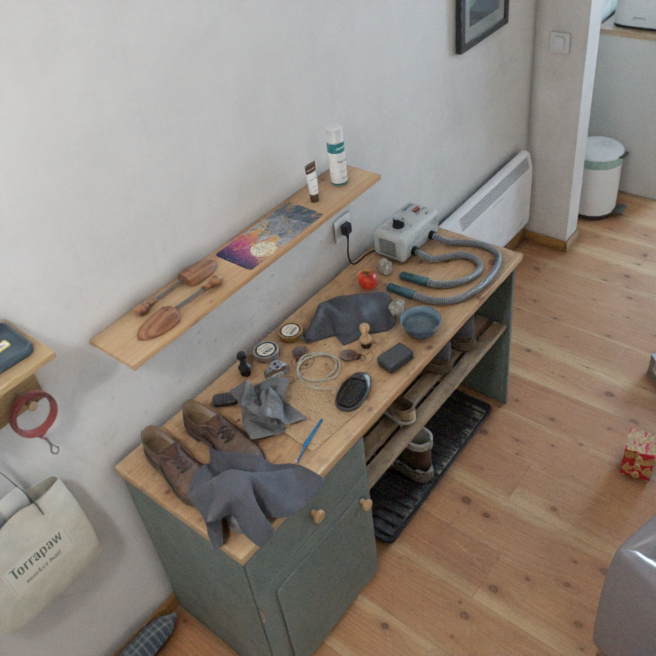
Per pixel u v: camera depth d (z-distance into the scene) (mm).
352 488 2071
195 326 2086
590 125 3984
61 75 1517
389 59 2405
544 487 2648
